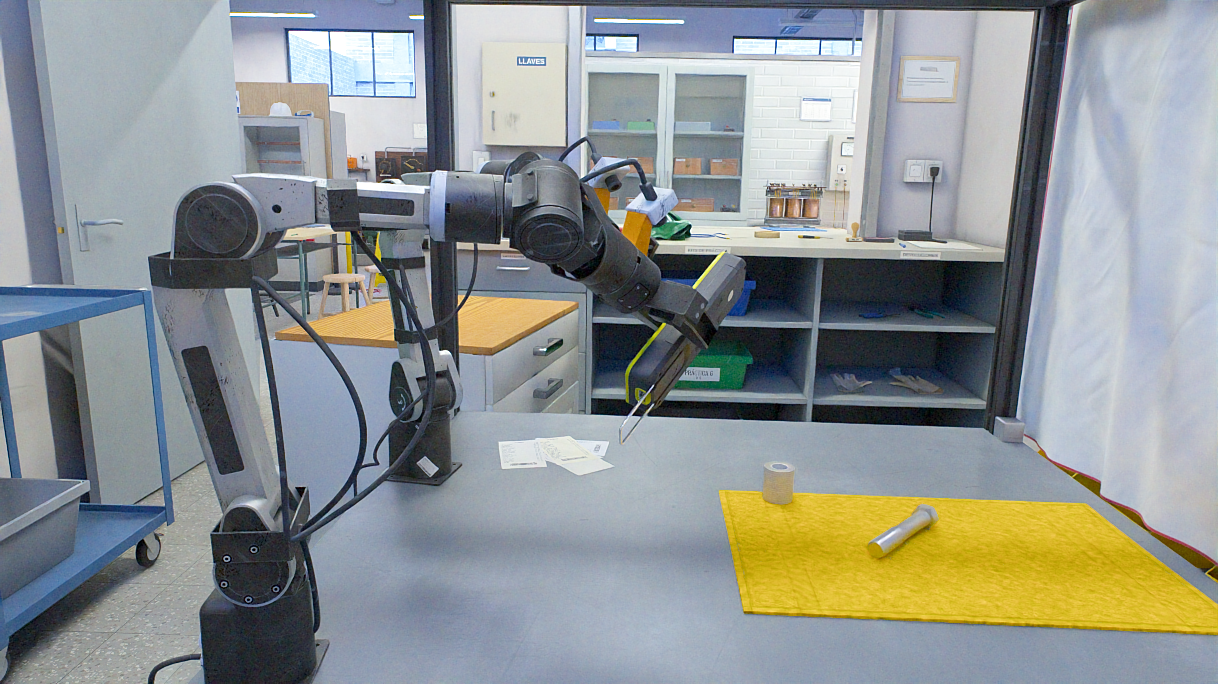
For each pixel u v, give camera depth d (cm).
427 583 88.1
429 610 82.7
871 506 110.6
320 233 572.1
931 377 332.6
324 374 206.7
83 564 212.4
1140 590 89.1
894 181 334.0
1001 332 141.6
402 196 63.1
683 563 93.9
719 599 86.1
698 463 126.8
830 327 290.0
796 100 584.2
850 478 121.8
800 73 580.2
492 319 231.5
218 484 65.0
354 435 208.2
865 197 335.2
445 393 116.9
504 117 323.5
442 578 89.3
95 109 259.7
